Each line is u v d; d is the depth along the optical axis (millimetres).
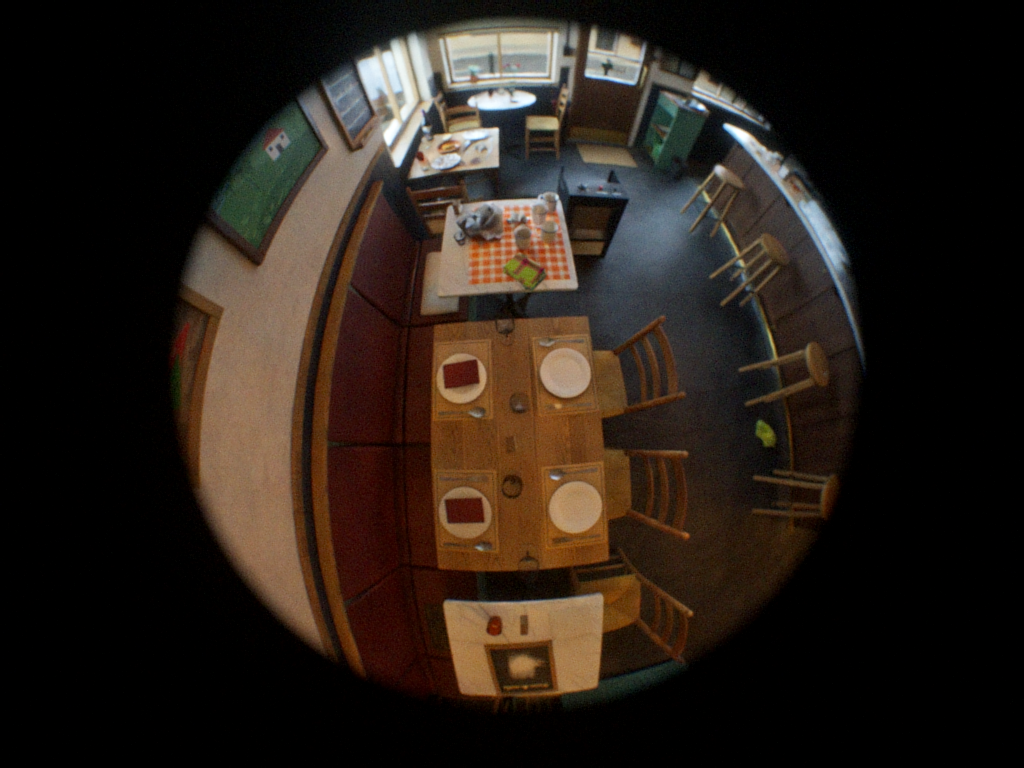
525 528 882
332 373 819
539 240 1243
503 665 673
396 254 1368
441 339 1097
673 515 1514
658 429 1696
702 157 2619
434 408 1011
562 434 982
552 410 1005
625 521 1523
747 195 1687
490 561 844
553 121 2168
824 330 1157
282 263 617
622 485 1190
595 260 2095
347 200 935
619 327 1917
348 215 934
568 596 1373
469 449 970
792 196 1063
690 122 1796
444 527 879
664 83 1672
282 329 645
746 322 1937
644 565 1416
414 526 1124
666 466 1619
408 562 1069
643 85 1779
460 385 1012
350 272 925
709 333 1902
